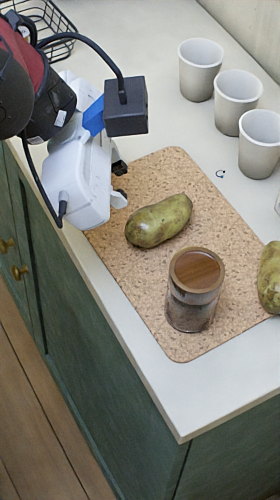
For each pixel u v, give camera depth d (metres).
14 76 0.589
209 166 1.040
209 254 0.827
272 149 0.963
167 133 1.077
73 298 1.151
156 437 0.953
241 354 0.861
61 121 0.759
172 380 0.839
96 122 0.784
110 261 0.932
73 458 1.683
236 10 1.189
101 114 0.774
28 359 1.838
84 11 1.259
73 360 1.382
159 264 0.931
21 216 1.267
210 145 1.066
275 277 0.869
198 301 0.809
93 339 1.128
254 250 0.949
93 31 1.223
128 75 1.154
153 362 0.852
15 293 1.773
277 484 1.529
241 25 1.194
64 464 1.673
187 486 1.069
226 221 0.976
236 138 1.077
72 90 0.779
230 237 0.961
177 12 1.266
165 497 1.065
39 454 1.685
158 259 0.936
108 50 1.192
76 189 0.755
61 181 0.760
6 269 1.804
